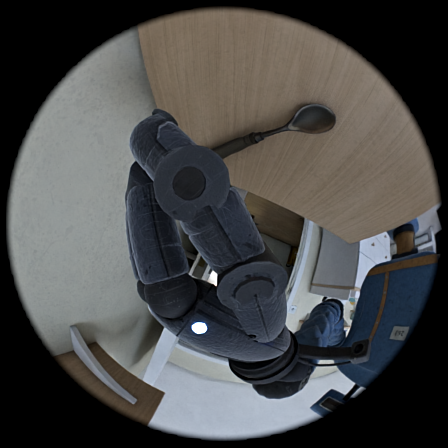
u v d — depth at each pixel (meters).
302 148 0.106
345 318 0.789
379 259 0.510
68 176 0.057
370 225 0.119
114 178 0.133
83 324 0.075
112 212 0.152
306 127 0.078
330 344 0.187
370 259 0.526
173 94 0.089
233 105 0.093
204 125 0.131
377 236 0.587
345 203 0.130
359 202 0.109
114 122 0.082
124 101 0.072
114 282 0.186
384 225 0.092
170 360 0.685
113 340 0.159
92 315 0.109
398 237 0.136
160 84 0.073
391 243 0.663
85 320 0.085
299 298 0.960
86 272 0.111
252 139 0.109
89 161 0.079
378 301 0.119
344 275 0.617
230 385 0.522
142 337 0.360
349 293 0.483
